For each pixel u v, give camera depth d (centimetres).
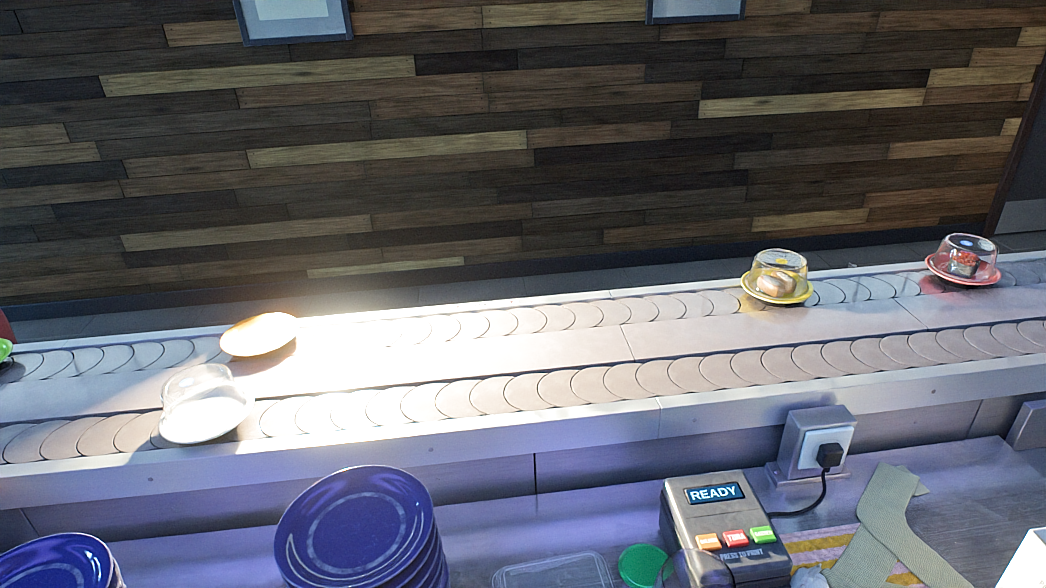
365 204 327.5
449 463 104.6
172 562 98.2
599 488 109.2
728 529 87.0
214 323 326.7
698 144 333.7
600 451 107.7
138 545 101.2
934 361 111.6
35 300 331.0
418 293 347.7
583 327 125.0
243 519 105.4
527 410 103.9
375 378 112.0
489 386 109.7
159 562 98.3
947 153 354.8
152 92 285.6
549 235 350.7
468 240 345.7
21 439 101.0
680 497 92.2
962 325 120.7
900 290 133.4
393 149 314.4
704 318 125.7
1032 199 376.2
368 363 116.0
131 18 269.2
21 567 57.8
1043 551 77.2
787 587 84.1
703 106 323.3
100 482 95.9
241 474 98.6
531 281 355.2
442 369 113.7
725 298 132.9
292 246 333.9
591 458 108.3
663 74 312.0
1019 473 108.3
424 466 104.3
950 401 111.0
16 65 272.1
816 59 317.8
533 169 329.3
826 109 332.6
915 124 343.1
